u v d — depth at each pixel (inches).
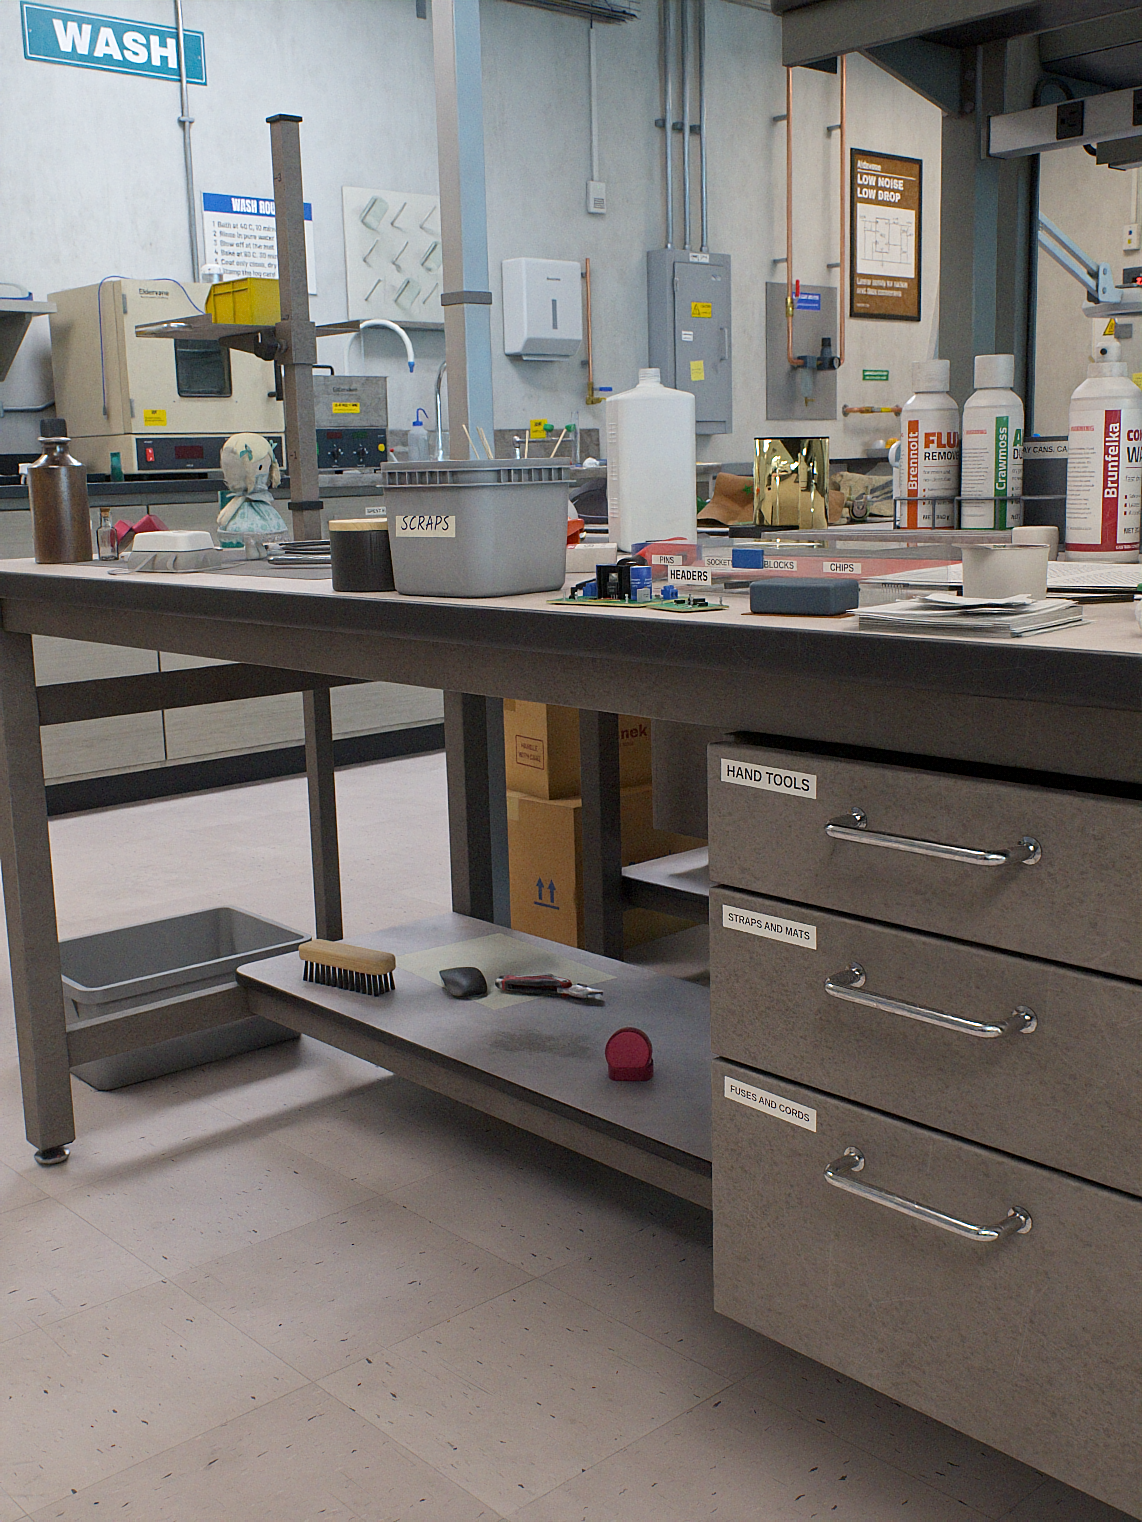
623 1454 60.19
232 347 100.95
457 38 101.86
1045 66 77.54
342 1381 65.52
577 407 249.55
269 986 90.97
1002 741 38.99
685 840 126.00
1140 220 309.44
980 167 74.43
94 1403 64.46
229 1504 57.91
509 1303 71.25
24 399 191.28
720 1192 47.38
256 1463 60.26
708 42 259.26
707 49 259.30
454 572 51.56
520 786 122.51
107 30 192.69
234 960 100.37
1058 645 34.99
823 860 42.69
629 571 48.31
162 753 180.69
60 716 85.78
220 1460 60.51
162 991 97.96
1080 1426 39.22
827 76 279.16
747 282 271.72
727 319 263.31
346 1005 87.17
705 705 46.09
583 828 112.18
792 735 43.86
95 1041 87.68
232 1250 76.81
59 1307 71.98
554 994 87.82
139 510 175.46
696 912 109.39
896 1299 42.97
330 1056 101.84
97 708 87.14
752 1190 46.39
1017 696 35.67
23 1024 85.17
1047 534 59.39
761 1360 66.21
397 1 219.42
